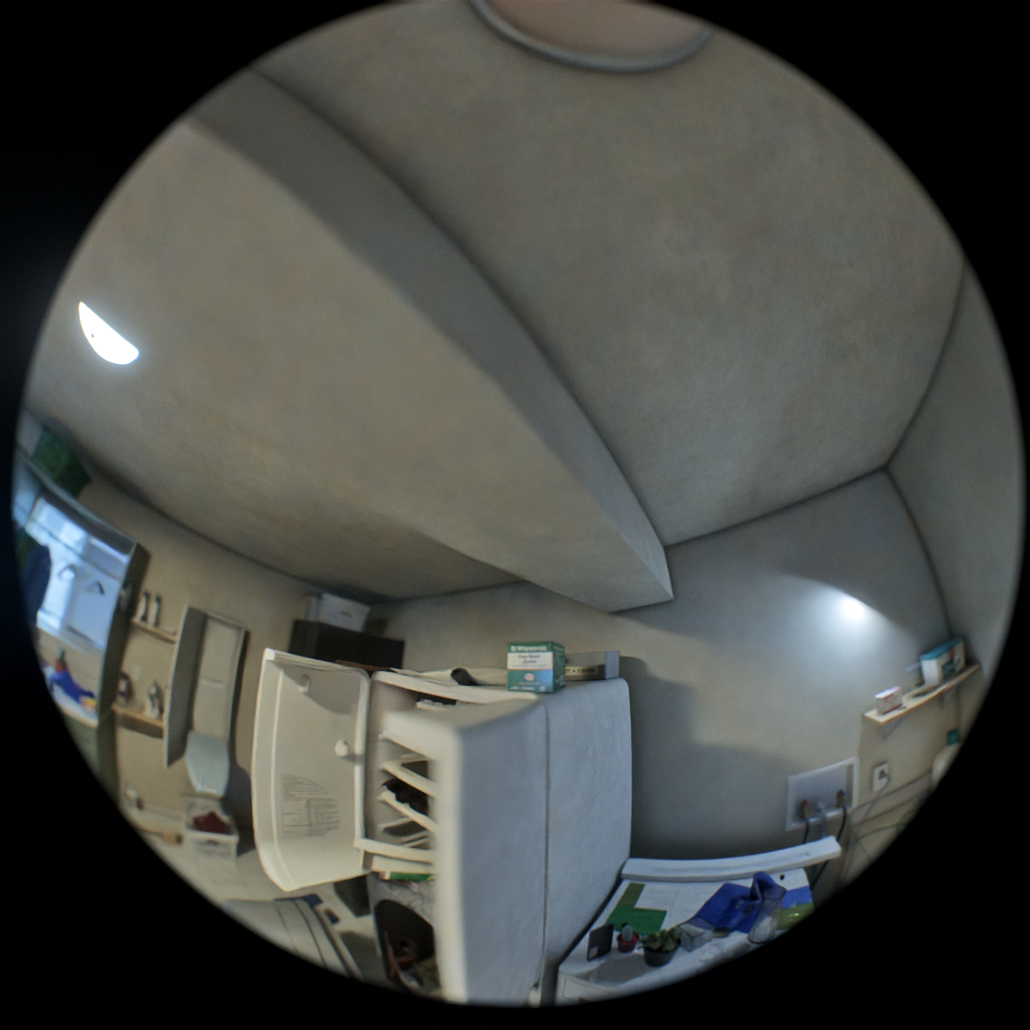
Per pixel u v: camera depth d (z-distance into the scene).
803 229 0.234
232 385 0.258
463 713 0.331
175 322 0.160
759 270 0.336
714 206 0.266
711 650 1.035
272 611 1.922
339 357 0.256
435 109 0.171
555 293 0.445
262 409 0.301
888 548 0.643
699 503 1.042
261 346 0.225
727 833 0.515
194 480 0.908
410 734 0.248
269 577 2.004
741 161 0.183
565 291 0.441
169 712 0.659
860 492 0.822
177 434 0.646
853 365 0.427
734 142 0.160
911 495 0.572
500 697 0.652
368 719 0.874
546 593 1.708
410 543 1.375
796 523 1.015
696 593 1.203
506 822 0.236
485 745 0.260
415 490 0.471
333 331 0.230
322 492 0.995
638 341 0.516
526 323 0.498
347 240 0.164
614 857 0.523
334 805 0.566
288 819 0.409
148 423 0.564
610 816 0.606
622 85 0.130
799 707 0.663
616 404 0.661
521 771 0.319
